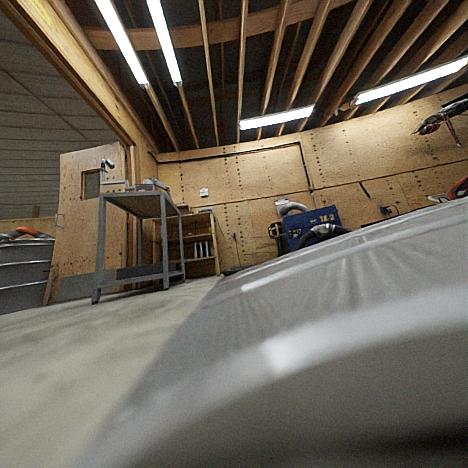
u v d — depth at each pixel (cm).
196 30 155.9
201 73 348.4
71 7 174.0
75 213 185.4
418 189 224.0
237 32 160.1
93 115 295.8
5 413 21.9
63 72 139.3
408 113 249.8
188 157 250.2
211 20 282.3
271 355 13.5
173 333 31.3
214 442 11.2
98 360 27.4
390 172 231.2
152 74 342.4
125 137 186.9
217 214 226.2
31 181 453.7
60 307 123.5
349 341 12.4
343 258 42.3
